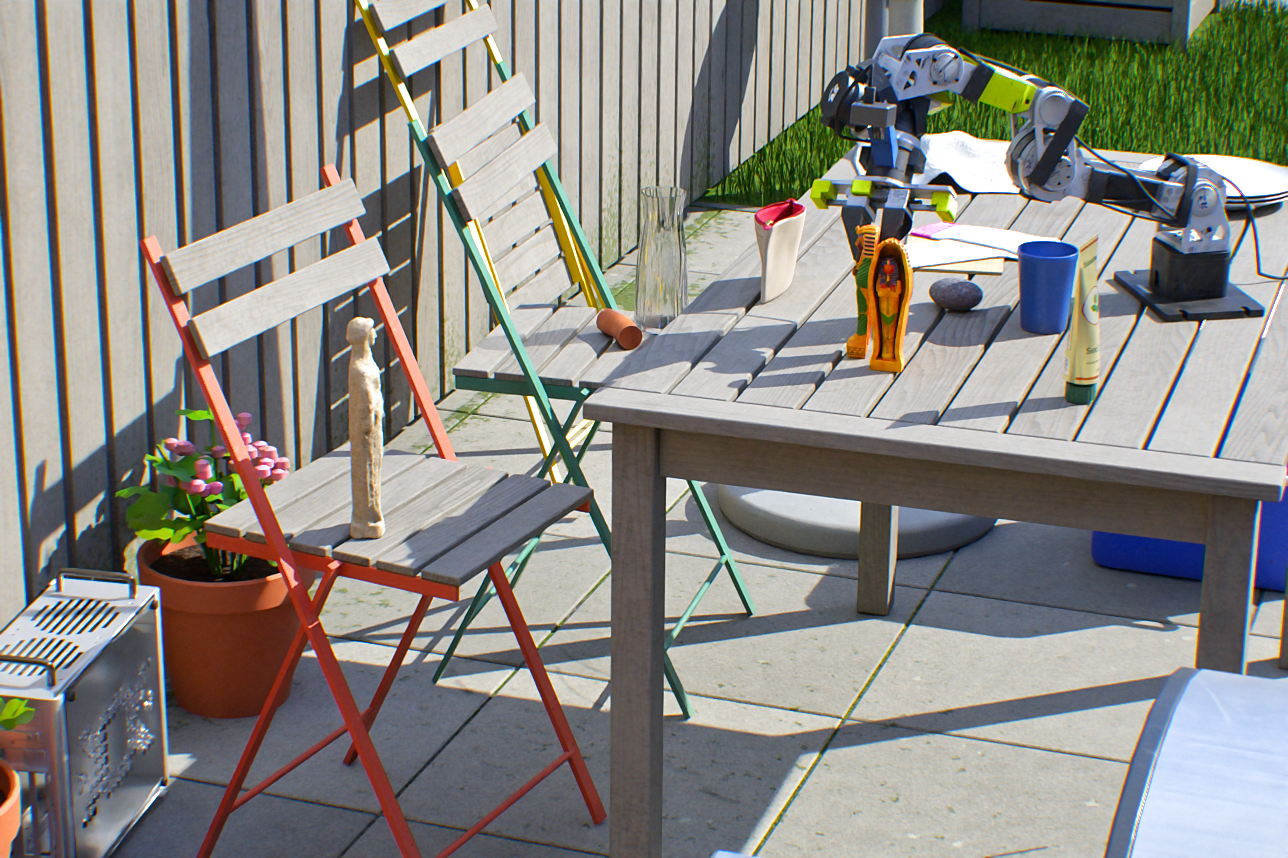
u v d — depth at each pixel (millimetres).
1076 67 7805
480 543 3429
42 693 3451
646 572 3174
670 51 6206
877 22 4575
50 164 3821
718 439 3113
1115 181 3374
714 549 4685
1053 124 3315
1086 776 3925
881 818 3804
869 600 4433
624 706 3236
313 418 4698
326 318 4710
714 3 6459
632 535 3165
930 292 3431
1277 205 3897
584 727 4055
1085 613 4454
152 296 4127
